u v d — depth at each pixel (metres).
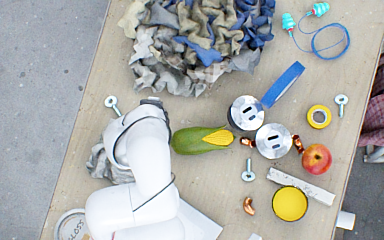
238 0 2.495
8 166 3.248
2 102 3.279
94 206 1.987
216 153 2.494
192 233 2.372
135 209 1.980
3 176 3.243
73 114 3.272
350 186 3.232
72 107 3.276
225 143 2.456
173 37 2.456
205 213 2.472
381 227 3.212
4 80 3.290
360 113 2.508
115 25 2.545
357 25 2.542
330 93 2.516
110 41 2.539
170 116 2.509
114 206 1.980
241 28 2.487
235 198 2.477
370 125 2.828
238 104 2.450
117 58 2.532
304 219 2.469
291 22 2.514
